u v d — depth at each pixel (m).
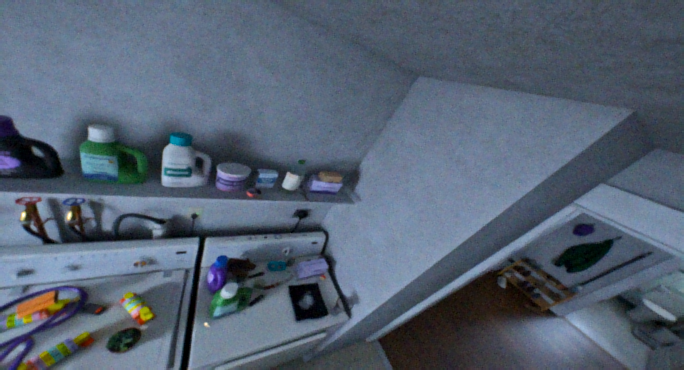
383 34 0.645
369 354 1.817
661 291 3.674
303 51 0.860
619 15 0.254
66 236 1.065
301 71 0.909
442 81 0.994
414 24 0.491
